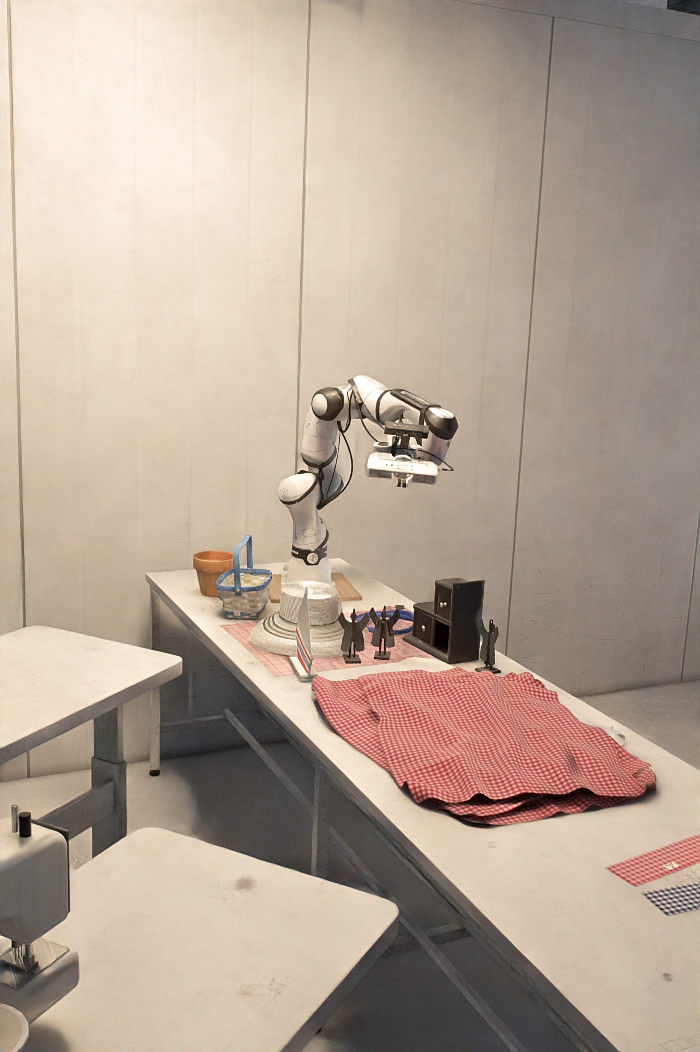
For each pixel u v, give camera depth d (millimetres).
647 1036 1547
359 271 4039
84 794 2959
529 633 4732
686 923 1829
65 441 3717
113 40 3510
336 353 4070
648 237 4552
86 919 1769
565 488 4648
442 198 4117
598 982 1663
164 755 4123
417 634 3178
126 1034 1506
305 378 4039
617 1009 1602
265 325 3930
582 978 1671
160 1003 1573
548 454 4573
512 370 4410
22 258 3534
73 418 3712
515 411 4458
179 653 4060
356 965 1684
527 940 1763
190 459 3918
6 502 3678
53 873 1428
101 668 2889
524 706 2638
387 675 2808
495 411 4418
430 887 2941
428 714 2549
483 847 2049
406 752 2392
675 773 2401
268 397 3993
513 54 4114
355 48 3852
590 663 4914
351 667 2973
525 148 4221
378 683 2679
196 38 3617
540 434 4534
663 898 1899
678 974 1691
